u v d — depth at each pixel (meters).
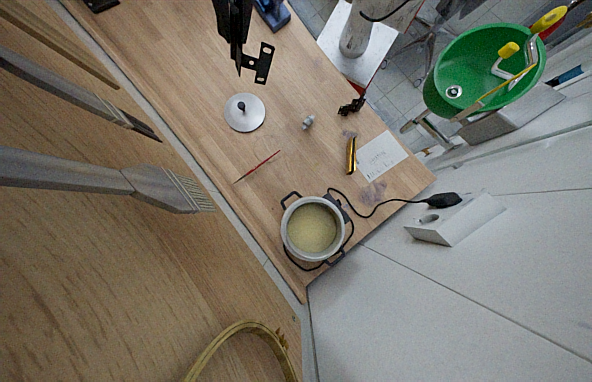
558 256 0.187
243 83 0.510
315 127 0.493
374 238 0.444
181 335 0.110
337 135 0.490
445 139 0.686
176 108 0.497
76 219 0.109
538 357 0.143
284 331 0.211
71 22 0.412
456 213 0.265
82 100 0.135
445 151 0.703
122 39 0.519
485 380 0.145
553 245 0.196
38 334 0.077
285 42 0.528
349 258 0.441
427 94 0.547
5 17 0.154
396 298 0.241
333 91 0.509
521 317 0.162
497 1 1.564
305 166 0.477
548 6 1.405
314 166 0.477
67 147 0.141
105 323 0.089
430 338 0.181
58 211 0.106
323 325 0.293
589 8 1.342
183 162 0.300
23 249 0.088
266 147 0.484
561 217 0.218
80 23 0.442
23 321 0.077
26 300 0.080
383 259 0.337
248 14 0.166
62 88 0.129
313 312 0.345
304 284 0.434
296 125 0.494
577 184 0.248
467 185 0.384
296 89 0.509
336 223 0.362
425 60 1.400
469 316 0.178
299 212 0.366
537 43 0.520
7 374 0.070
